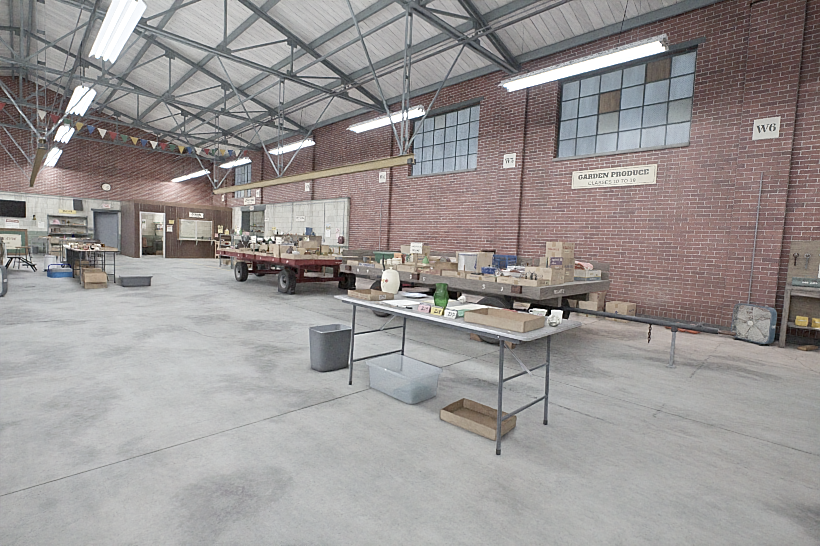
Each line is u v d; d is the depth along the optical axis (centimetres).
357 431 249.9
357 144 1284.0
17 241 1560.6
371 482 197.4
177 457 210.9
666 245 680.4
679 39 659.0
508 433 256.2
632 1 664.6
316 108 1316.3
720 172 624.9
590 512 181.6
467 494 191.2
